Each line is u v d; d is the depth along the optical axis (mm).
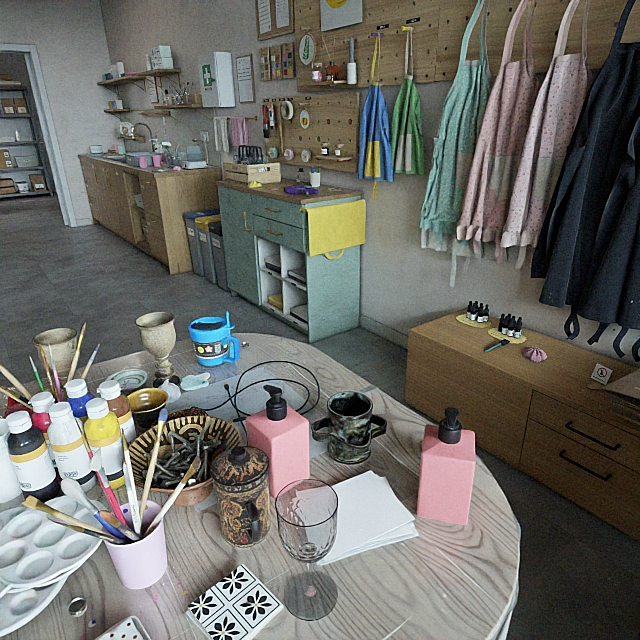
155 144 5154
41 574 638
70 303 3741
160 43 4679
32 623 608
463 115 2072
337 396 887
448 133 2144
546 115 1772
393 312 2941
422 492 731
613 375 1804
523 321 2226
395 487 815
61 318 3465
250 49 3454
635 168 1608
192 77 4312
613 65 1565
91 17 5751
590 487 1677
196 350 1196
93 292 3965
